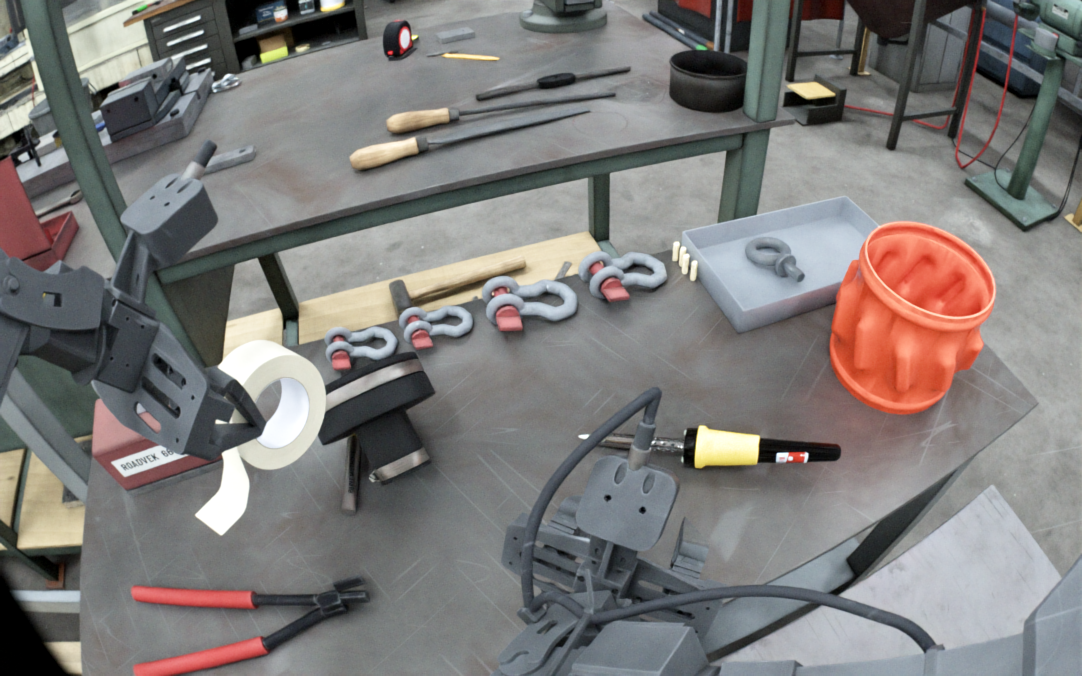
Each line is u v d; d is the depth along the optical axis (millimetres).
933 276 654
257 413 329
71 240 679
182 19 3107
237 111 994
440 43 1193
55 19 407
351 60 1154
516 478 571
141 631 381
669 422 622
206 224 273
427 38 1229
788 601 926
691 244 796
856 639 436
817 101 2979
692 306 760
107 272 617
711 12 3606
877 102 3130
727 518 528
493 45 1159
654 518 295
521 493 558
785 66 3512
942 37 3089
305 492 546
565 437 610
